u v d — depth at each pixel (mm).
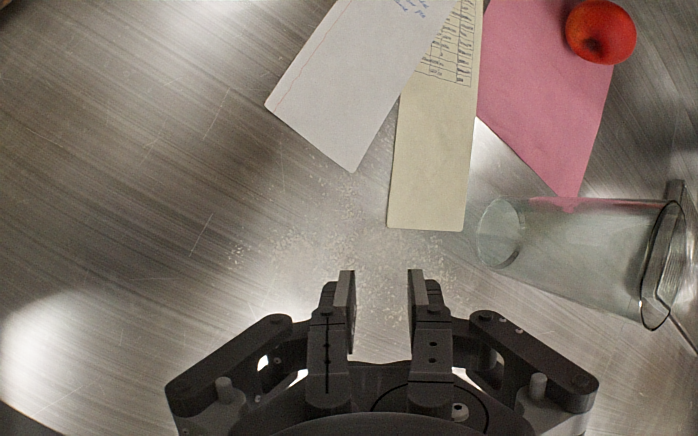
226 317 263
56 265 205
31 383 196
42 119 192
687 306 632
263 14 253
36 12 177
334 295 201
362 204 305
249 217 265
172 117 234
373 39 295
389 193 316
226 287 262
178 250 244
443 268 351
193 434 129
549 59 391
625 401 593
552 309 438
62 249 207
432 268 345
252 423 119
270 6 255
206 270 254
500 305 393
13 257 189
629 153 497
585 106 430
